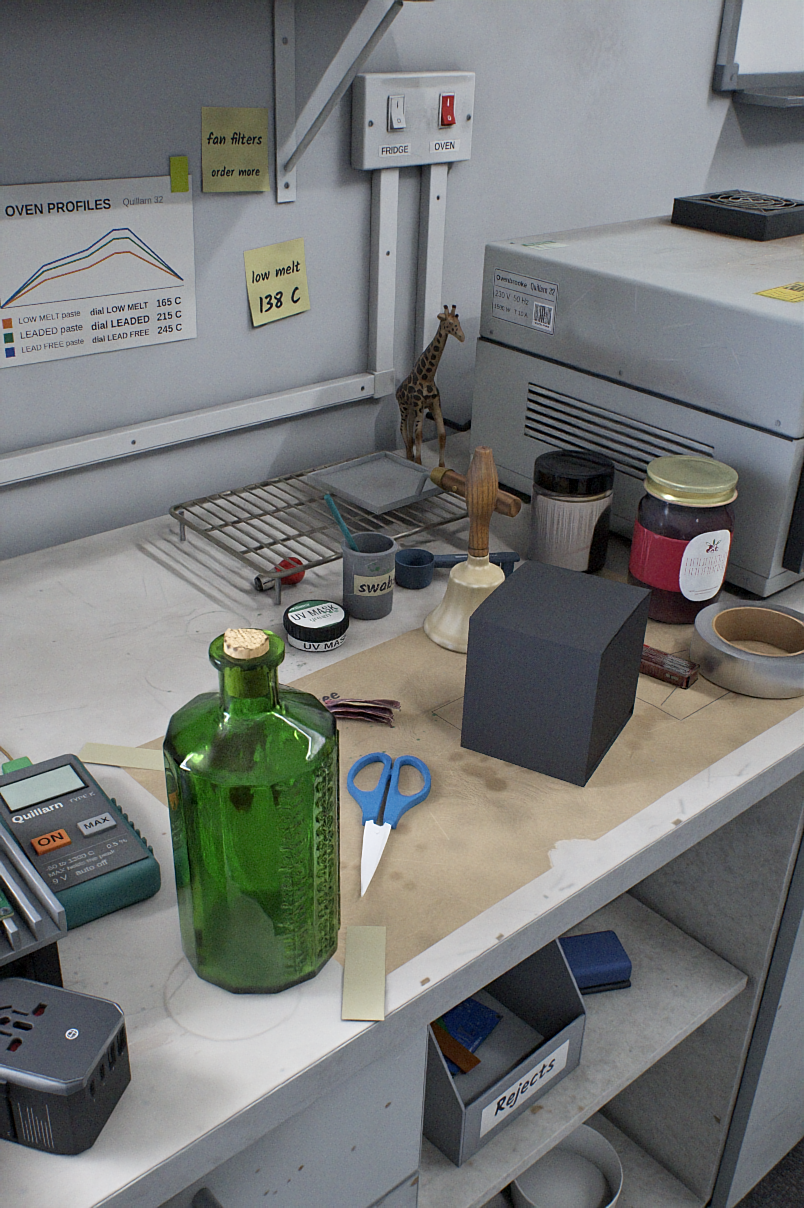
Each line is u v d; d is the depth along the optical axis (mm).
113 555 1079
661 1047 1036
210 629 965
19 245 982
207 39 1024
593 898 720
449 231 1294
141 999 619
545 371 1135
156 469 1159
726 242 1186
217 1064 584
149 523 1143
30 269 996
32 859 671
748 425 980
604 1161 1277
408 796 767
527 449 1184
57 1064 524
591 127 1378
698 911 1139
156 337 1101
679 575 959
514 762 810
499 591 806
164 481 1171
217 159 1073
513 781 795
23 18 917
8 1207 514
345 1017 611
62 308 1028
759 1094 1178
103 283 1045
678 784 796
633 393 1062
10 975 631
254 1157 625
